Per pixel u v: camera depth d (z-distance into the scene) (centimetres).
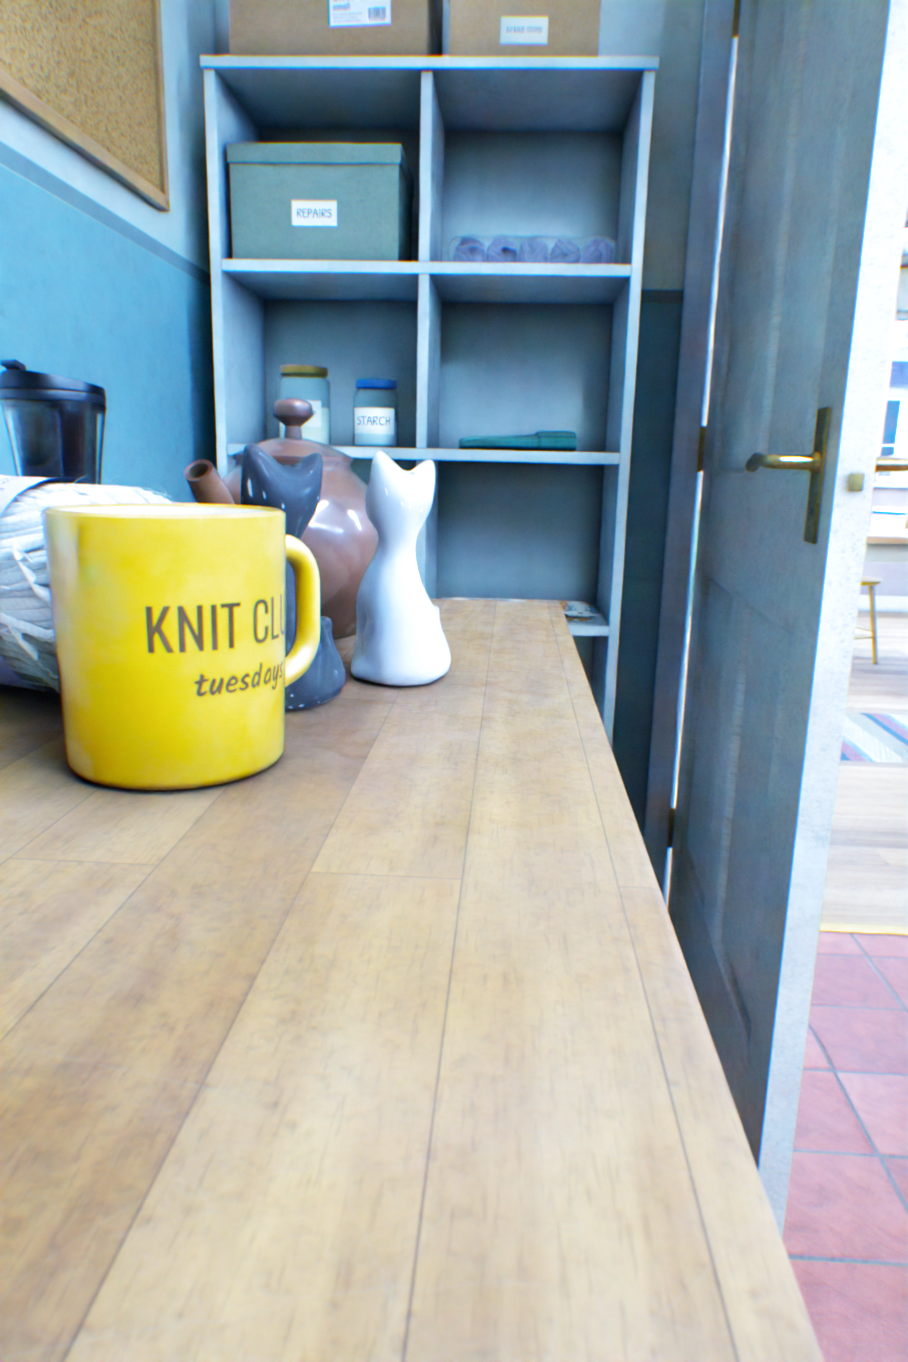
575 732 39.5
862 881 240.1
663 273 180.2
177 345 160.7
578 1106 16.4
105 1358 11.6
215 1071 17.1
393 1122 15.9
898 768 333.2
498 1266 13.1
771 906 119.8
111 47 129.3
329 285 168.1
